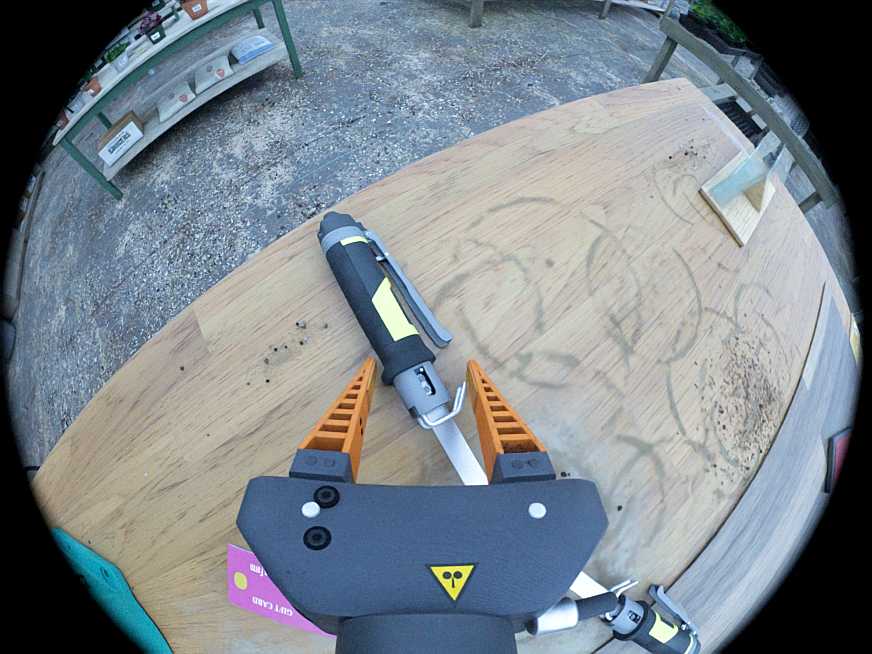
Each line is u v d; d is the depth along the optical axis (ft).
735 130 1.019
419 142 4.558
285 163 4.467
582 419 0.655
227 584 0.532
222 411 0.648
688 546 0.558
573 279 0.742
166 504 0.576
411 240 0.762
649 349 0.698
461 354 0.691
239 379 0.669
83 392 3.408
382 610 0.199
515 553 0.249
